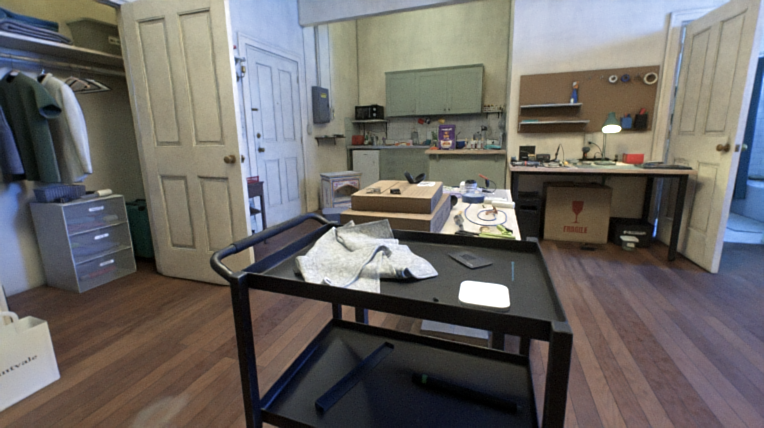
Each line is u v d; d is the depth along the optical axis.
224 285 2.411
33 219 2.368
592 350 1.620
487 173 3.668
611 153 3.277
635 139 3.187
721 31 2.457
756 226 3.572
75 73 2.615
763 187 3.762
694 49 2.769
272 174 3.837
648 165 2.756
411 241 0.941
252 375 0.697
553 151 3.452
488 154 3.627
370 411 0.761
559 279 2.402
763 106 4.204
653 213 3.235
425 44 5.496
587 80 3.215
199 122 2.200
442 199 1.304
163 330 1.860
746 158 3.945
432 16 5.377
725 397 1.322
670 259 2.693
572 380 1.428
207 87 2.126
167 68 2.199
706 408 1.272
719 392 1.348
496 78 5.219
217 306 2.113
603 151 3.180
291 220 0.944
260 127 3.598
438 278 0.701
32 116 2.034
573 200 3.135
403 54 5.652
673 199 2.985
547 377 0.481
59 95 2.151
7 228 2.288
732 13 2.336
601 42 3.138
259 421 0.726
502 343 1.019
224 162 2.190
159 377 1.495
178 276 2.537
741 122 2.228
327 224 1.027
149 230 2.836
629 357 1.565
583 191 3.092
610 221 3.191
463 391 0.792
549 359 0.472
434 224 1.070
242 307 0.660
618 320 1.871
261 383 1.446
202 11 2.037
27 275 2.398
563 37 3.236
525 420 0.729
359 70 5.978
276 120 3.853
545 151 3.478
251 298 2.209
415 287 0.662
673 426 1.198
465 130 5.529
